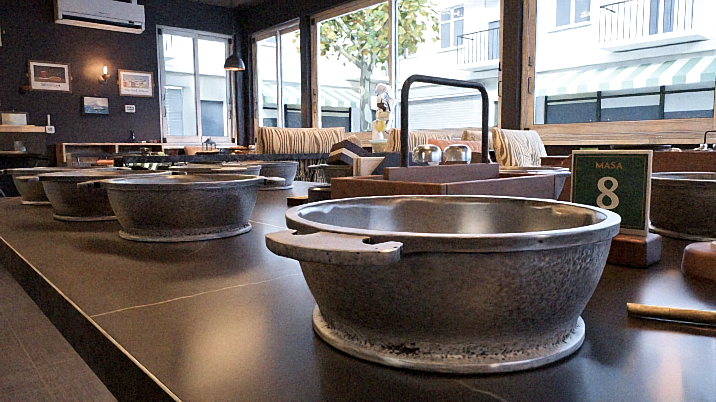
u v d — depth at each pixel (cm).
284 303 30.8
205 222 51.6
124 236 52.8
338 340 23.5
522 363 21.1
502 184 50.5
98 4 572.3
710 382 20.2
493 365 20.9
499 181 50.1
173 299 31.8
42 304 38.8
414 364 21.2
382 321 21.5
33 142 378.3
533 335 21.4
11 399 174.2
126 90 616.8
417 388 19.9
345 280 21.7
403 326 21.1
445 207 34.7
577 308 22.3
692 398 18.9
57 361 205.2
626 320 27.4
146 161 215.9
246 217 56.4
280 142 253.9
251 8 691.2
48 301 36.9
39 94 560.4
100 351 26.9
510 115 408.5
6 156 329.2
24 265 44.0
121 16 588.6
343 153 92.9
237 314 28.9
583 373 21.0
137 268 40.1
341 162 93.5
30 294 42.7
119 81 610.1
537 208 31.4
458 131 461.4
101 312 29.4
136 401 22.8
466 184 46.4
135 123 627.3
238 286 34.7
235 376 21.0
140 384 22.2
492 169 61.5
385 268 20.3
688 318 26.6
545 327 21.5
